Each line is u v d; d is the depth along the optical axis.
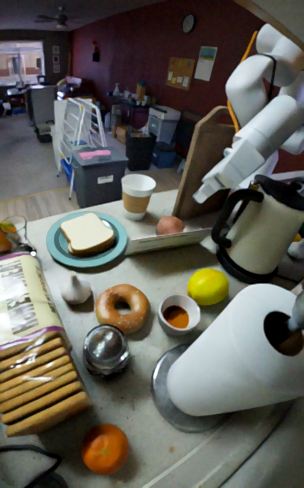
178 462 0.230
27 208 1.989
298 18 0.125
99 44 4.324
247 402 0.146
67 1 2.614
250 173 0.279
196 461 0.208
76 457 0.221
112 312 0.356
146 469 0.221
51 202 2.106
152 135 2.715
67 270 0.447
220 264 0.523
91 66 5.060
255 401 0.138
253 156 0.275
